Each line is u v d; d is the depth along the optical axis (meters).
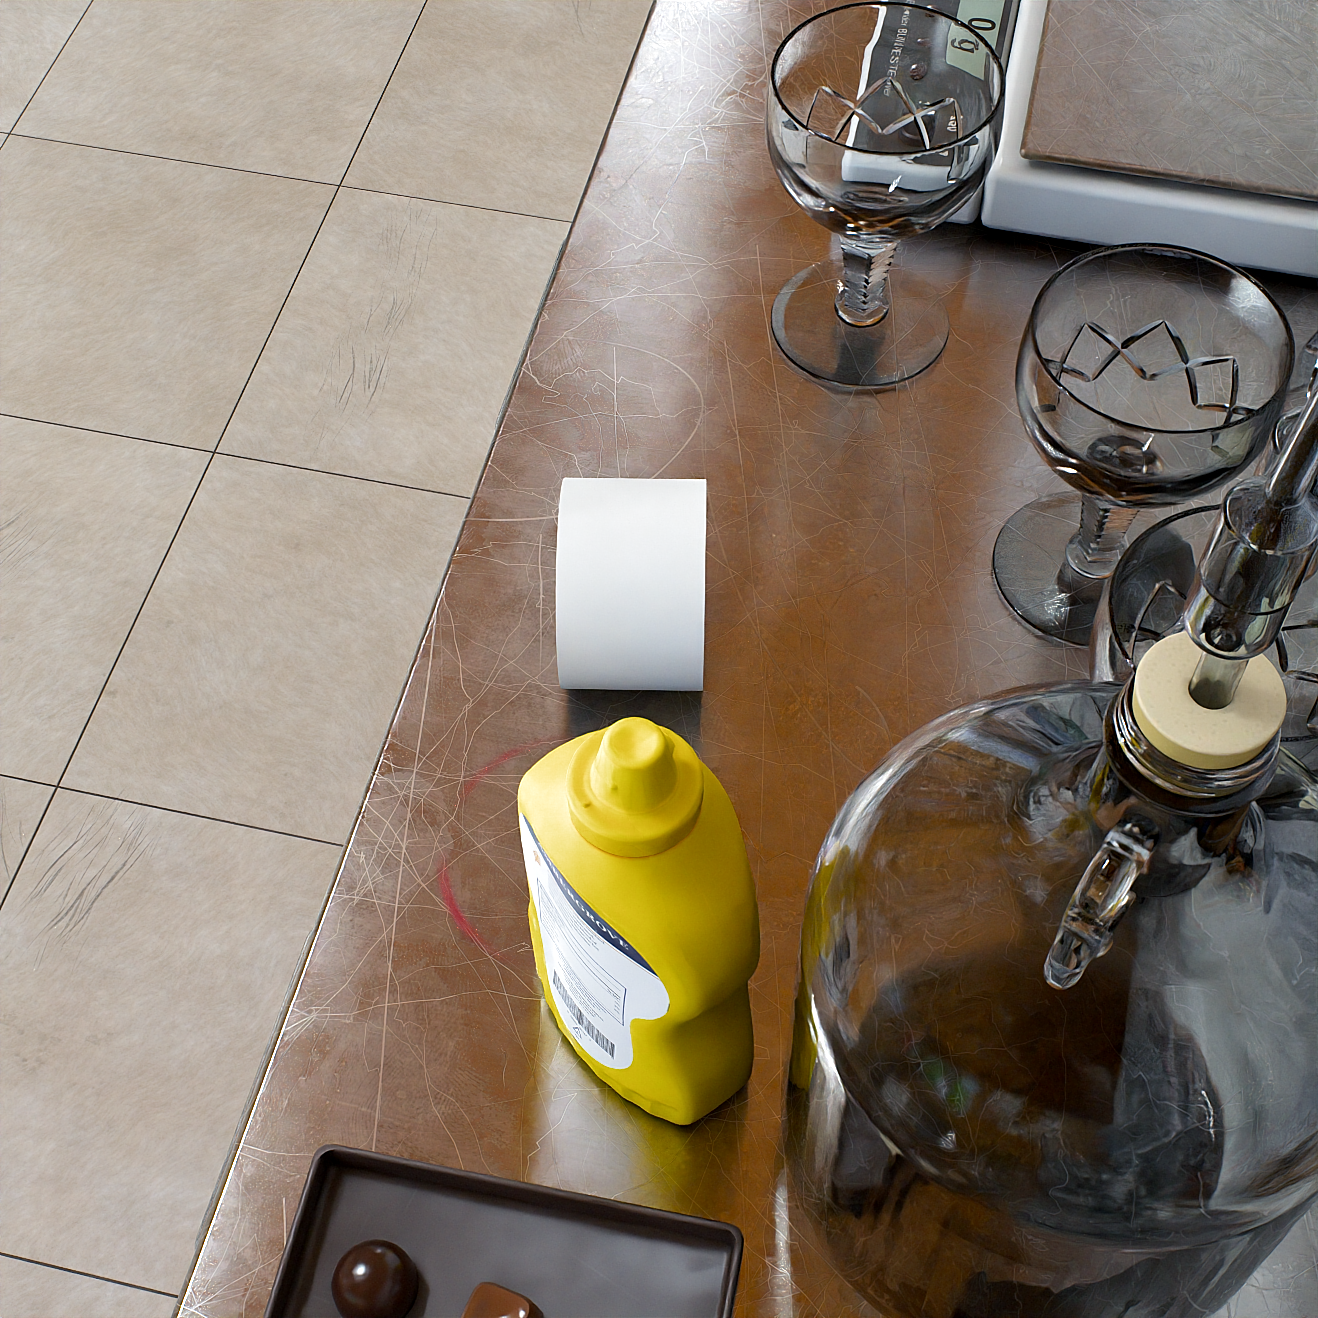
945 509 0.831
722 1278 0.643
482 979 0.709
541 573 0.814
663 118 0.976
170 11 2.442
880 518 0.829
